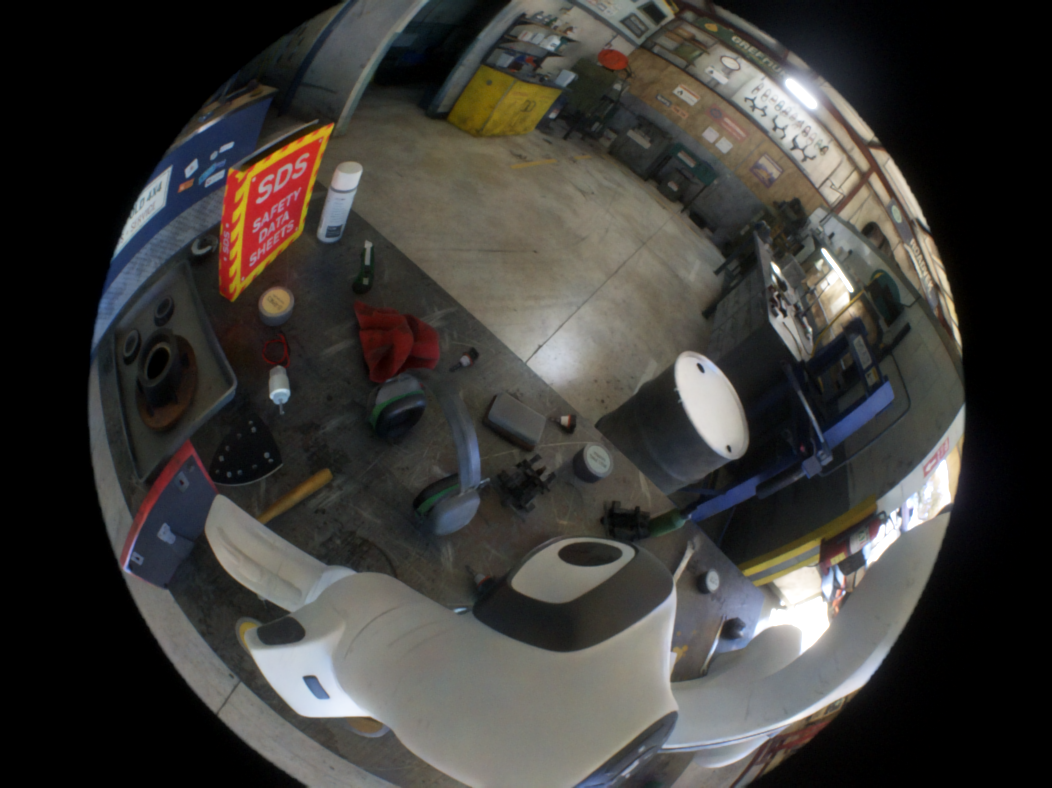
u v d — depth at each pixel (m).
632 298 3.059
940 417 0.750
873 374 1.187
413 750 0.101
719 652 0.749
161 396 0.375
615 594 0.159
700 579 0.826
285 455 0.545
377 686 0.126
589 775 0.075
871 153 2.405
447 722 0.100
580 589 0.161
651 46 3.991
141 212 0.552
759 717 0.126
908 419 1.116
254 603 0.398
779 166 4.373
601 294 2.851
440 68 5.036
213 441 0.476
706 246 5.167
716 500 1.947
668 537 0.851
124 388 0.348
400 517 0.601
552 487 0.770
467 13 4.178
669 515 0.787
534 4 1.962
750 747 0.200
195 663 0.541
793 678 0.136
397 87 3.610
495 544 0.657
